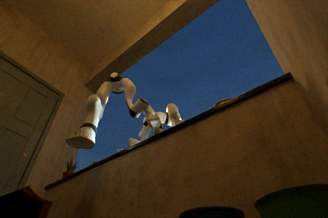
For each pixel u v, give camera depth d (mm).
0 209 1438
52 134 2481
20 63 2458
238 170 928
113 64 2875
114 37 2974
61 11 2696
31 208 1566
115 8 2659
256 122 988
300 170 773
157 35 2531
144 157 1401
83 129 1504
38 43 2768
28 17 2761
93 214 1454
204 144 1125
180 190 1078
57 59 2941
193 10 2295
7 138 2094
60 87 2816
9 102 2229
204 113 1213
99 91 1771
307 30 465
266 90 1040
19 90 2364
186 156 1165
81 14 2723
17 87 2365
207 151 1089
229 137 1044
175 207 1046
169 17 2358
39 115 2467
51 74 2768
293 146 829
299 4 445
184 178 1099
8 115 2175
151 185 1230
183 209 1011
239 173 918
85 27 2862
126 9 2668
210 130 1146
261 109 1005
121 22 2802
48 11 2697
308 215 470
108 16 2740
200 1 2221
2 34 2398
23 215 1561
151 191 1206
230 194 898
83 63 3334
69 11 2695
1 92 2199
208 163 1048
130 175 1403
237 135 1020
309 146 793
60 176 2383
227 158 993
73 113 2845
